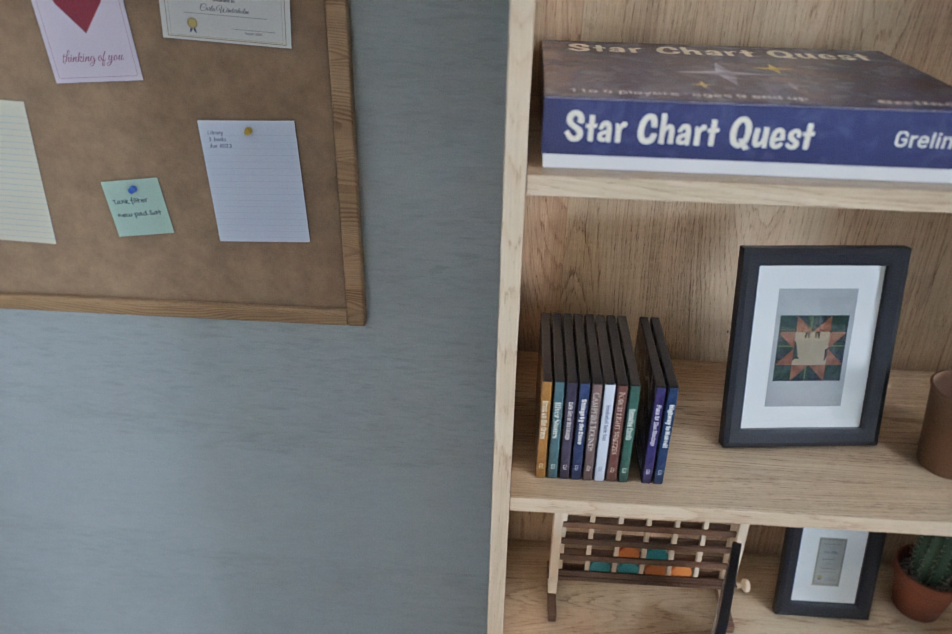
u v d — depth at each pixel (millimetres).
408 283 1044
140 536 1307
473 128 937
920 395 973
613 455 801
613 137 627
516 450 861
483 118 930
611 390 762
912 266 953
